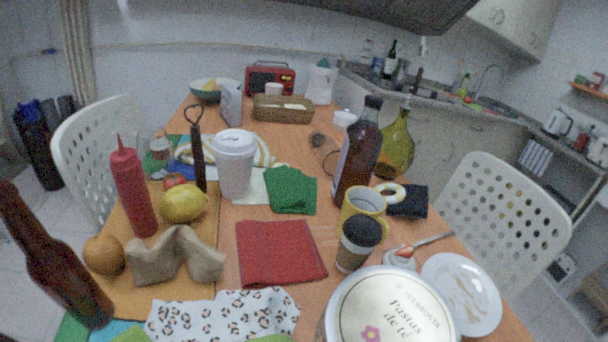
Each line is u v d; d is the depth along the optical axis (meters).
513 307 1.014
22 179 0.983
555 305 0.989
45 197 1.174
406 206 0.535
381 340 0.228
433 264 0.410
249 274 0.350
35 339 0.542
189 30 1.192
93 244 0.274
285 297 0.328
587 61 1.039
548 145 1.400
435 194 1.555
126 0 0.990
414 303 0.273
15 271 0.725
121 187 0.313
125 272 0.314
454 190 0.831
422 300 0.277
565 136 1.279
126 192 0.320
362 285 0.294
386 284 0.298
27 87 1.027
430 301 0.275
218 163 0.463
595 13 0.902
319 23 1.330
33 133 1.035
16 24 0.808
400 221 0.536
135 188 0.327
